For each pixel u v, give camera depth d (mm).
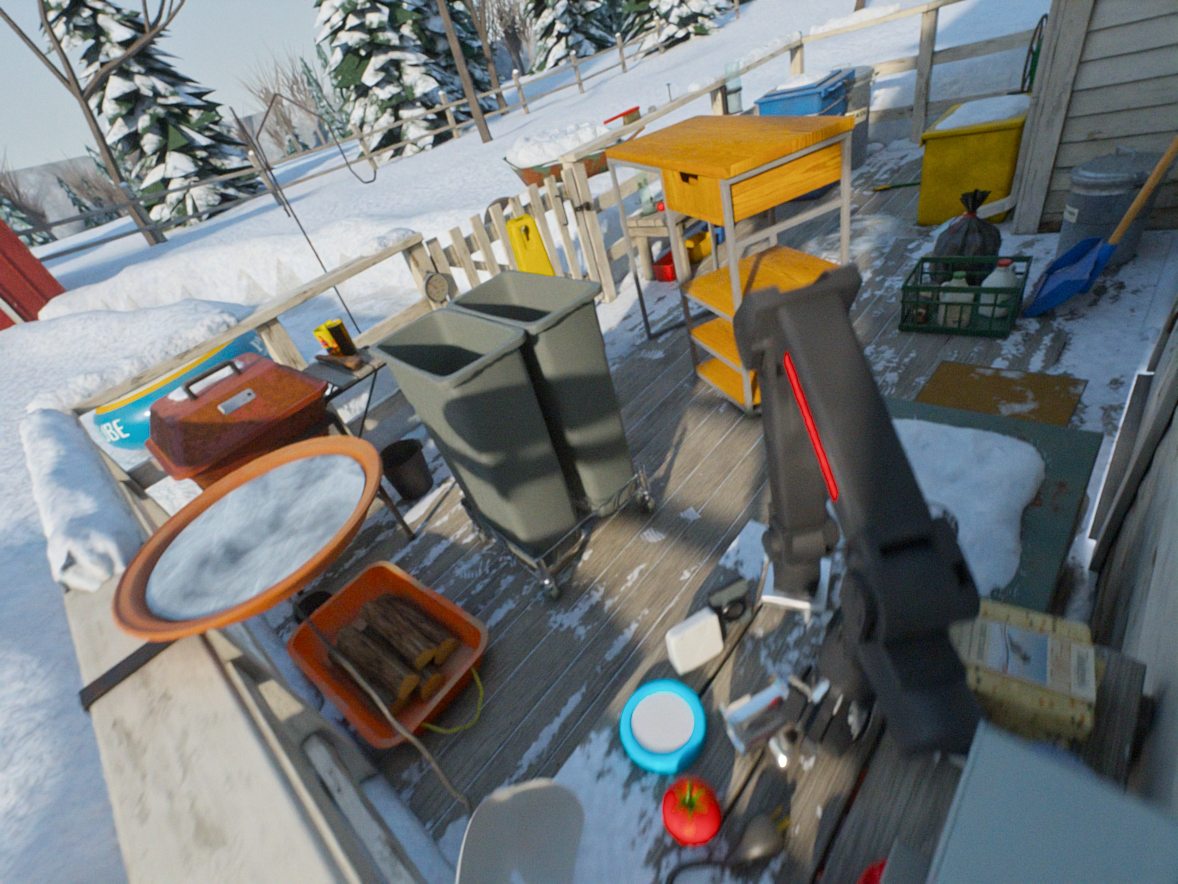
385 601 1969
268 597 689
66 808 1101
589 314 1561
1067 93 2504
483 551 2135
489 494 1657
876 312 2705
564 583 1901
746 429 2278
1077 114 2537
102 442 3242
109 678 754
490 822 524
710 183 1828
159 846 552
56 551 975
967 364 2213
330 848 532
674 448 2309
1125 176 2258
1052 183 2728
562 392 1600
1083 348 2107
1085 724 489
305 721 1315
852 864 506
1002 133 2840
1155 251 2468
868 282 2963
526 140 4289
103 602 911
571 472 1860
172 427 1644
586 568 1927
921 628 360
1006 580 874
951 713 363
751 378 2439
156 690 721
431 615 1914
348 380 1969
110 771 640
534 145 4113
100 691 739
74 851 1005
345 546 789
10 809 1139
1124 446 1711
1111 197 2316
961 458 1055
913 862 350
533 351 1533
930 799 527
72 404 1862
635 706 658
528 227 2298
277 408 1781
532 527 1694
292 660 1924
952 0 3831
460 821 1382
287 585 697
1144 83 2371
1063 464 1017
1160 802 476
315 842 514
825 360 415
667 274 3650
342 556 2348
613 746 647
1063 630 552
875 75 4125
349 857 786
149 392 2307
